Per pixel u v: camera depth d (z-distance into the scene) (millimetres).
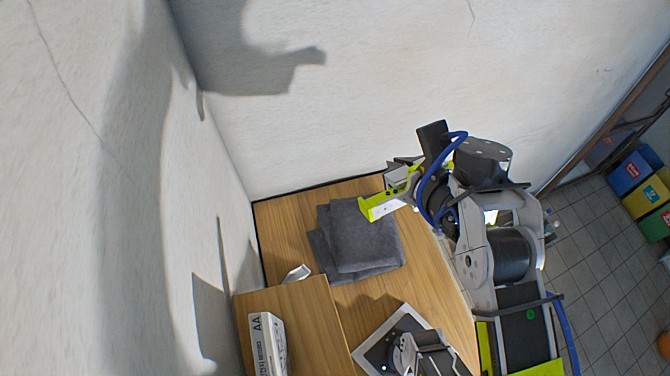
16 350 57
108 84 161
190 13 344
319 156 714
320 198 788
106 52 159
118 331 117
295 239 717
